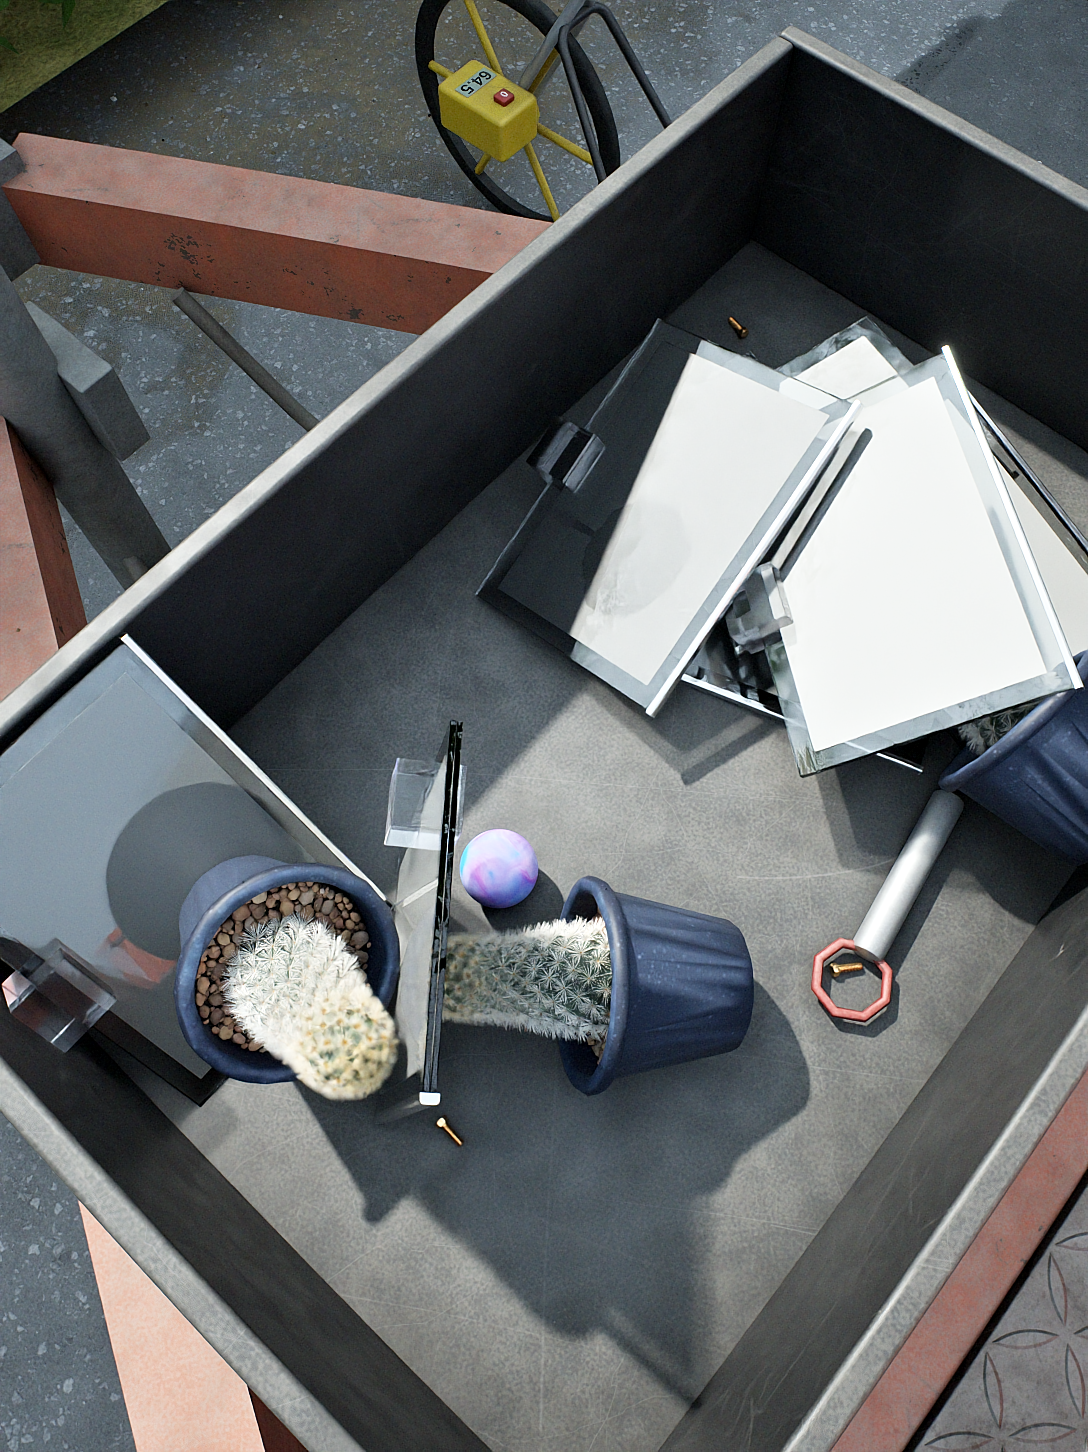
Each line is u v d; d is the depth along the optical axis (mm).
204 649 472
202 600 446
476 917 504
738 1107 472
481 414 533
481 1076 477
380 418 464
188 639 457
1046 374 581
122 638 413
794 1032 484
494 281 478
